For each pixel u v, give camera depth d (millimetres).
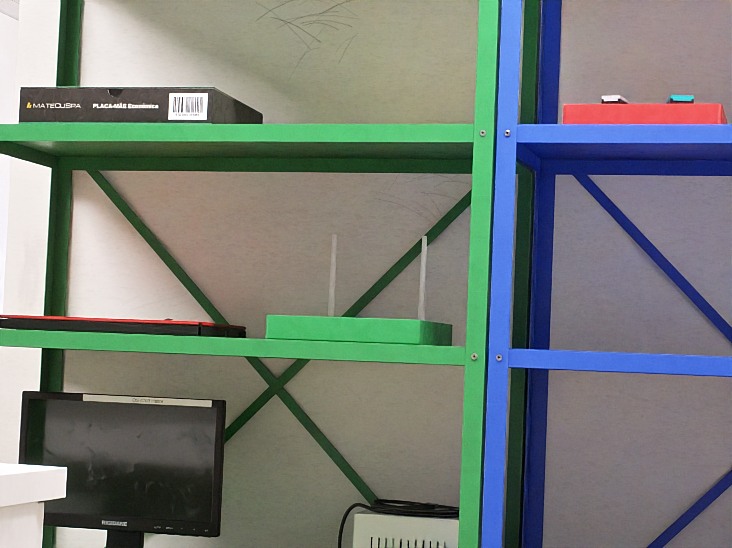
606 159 2768
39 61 3087
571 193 2795
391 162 2873
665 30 2771
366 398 2869
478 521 2399
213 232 2968
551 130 2411
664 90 2764
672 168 2740
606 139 2388
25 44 3097
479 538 2409
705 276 2725
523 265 2803
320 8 2942
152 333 2629
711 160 2723
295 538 2887
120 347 2575
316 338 2547
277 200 2939
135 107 2659
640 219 2760
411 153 2797
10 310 3068
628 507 2733
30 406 2818
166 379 2974
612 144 2586
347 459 2871
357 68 2915
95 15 3062
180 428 2756
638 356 2355
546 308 2788
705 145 2553
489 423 2404
